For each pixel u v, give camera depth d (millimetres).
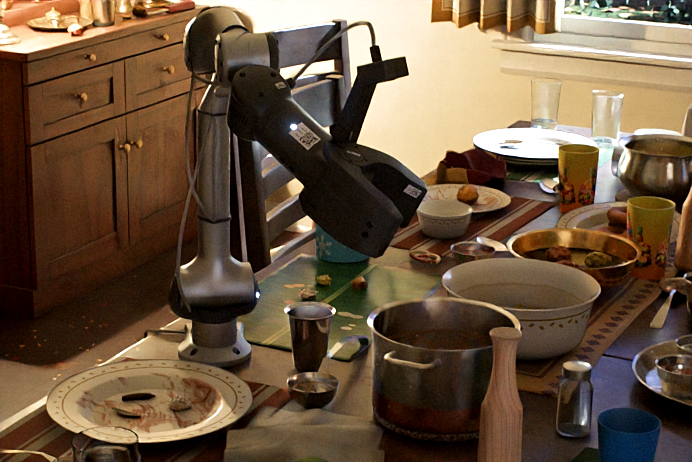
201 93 5121
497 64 4866
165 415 1984
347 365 2176
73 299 4630
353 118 1733
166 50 4884
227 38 1817
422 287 2499
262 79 1778
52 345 4267
